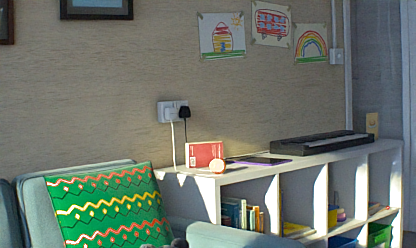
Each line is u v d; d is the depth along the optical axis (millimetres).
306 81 3574
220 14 3098
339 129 3810
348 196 3419
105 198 2200
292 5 3469
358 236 3391
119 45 2706
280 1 3400
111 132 2699
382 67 5292
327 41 3696
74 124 2572
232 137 3192
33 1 2414
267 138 3370
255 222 2789
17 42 2377
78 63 2572
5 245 2073
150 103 2834
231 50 3159
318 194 3118
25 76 2409
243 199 2973
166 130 2903
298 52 3513
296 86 3516
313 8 3597
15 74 2379
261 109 3329
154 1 2823
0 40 2304
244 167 2827
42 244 2178
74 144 2576
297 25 3499
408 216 4545
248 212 2772
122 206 2231
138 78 2783
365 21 5364
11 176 2384
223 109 3142
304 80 3562
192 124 3008
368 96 5411
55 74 2501
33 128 2444
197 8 2998
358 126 5502
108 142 2690
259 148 3331
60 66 2515
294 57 3493
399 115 5219
